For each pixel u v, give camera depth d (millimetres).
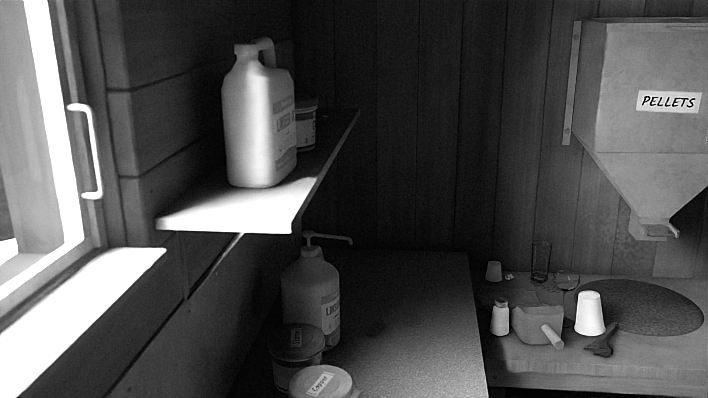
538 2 1999
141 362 1019
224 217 1055
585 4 1985
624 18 1951
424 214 2267
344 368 1587
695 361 1723
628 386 1741
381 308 1888
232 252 1492
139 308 1015
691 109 1758
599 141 1815
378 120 2177
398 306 1899
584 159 2140
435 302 1921
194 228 1055
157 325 1086
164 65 1087
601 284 2174
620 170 1843
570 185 2173
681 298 2069
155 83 1059
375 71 2126
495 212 2235
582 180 2163
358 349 1671
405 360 1618
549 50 2042
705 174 1820
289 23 2057
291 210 1085
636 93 1762
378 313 1858
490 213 2237
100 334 893
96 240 1020
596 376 1742
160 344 1092
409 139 2186
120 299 878
